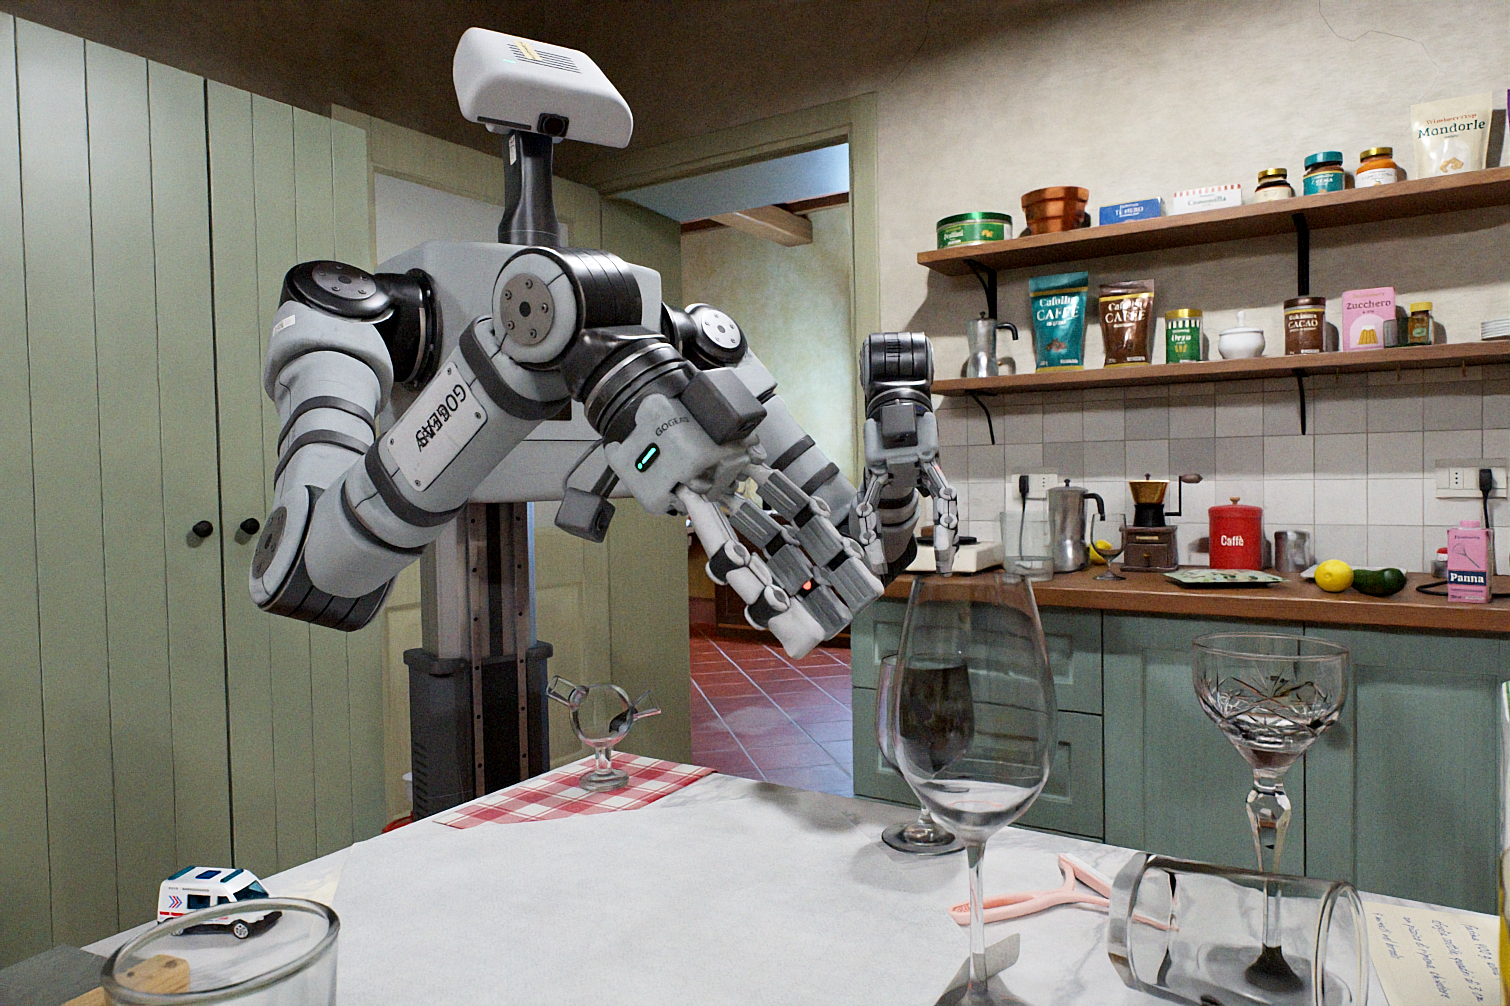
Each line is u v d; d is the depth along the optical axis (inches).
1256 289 87.60
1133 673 75.22
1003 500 100.24
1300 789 69.38
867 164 106.95
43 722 67.27
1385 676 66.62
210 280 76.83
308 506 27.04
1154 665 74.60
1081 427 95.77
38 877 66.93
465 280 39.01
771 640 257.76
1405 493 81.72
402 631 103.78
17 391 65.92
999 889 25.67
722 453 20.12
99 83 70.16
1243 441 88.13
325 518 25.86
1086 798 77.48
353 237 87.54
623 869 27.33
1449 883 64.91
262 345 80.39
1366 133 82.73
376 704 89.52
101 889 70.23
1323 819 68.68
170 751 74.25
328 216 85.46
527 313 20.79
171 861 74.31
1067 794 78.59
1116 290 91.58
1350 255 83.66
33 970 21.55
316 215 84.49
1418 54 80.60
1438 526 80.57
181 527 74.94
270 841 80.95
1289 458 86.22
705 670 221.48
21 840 66.09
